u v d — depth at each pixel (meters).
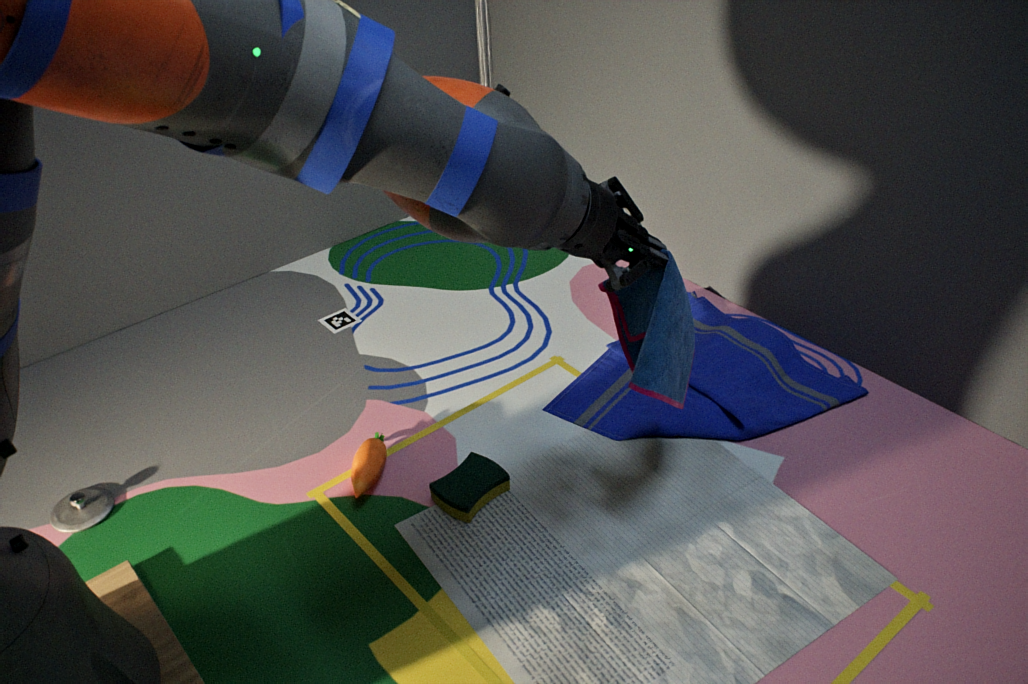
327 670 0.965
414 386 1.367
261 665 0.974
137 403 1.362
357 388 1.369
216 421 1.319
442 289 1.594
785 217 1.362
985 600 1.003
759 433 1.234
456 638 0.992
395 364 1.416
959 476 1.163
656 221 1.589
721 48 1.332
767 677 0.936
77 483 1.222
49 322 1.447
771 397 1.297
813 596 1.017
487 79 1.788
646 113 1.504
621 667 0.953
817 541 1.083
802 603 1.010
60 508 1.174
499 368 1.396
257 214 1.607
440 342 1.460
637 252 0.945
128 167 1.424
